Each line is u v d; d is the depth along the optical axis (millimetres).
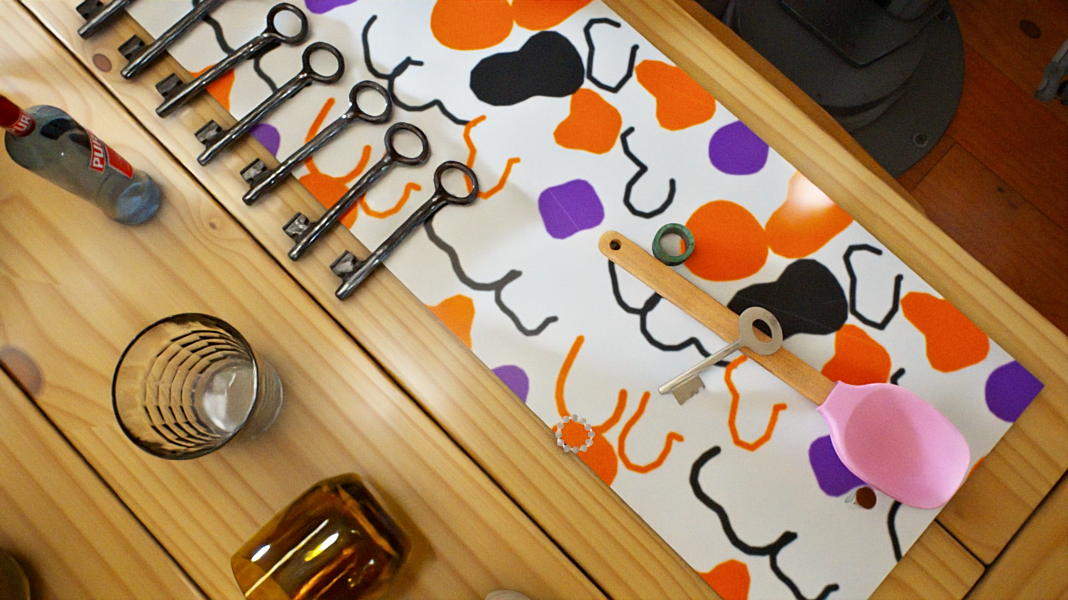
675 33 580
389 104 555
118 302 536
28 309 535
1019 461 518
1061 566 504
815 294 537
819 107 899
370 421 521
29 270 540
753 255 542
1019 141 1377
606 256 537
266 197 552
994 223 1346
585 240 544
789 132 564
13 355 528
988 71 1404
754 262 541
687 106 564
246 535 505
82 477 512
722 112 564
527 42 574
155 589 498
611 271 539
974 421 520
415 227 538
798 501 508
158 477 512
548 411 519
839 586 498
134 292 538
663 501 508
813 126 565
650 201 550
